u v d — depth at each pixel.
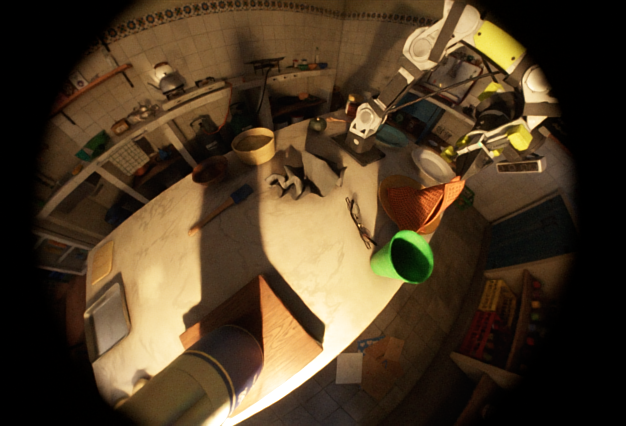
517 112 0.097
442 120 1.171
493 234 0.972
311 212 0.326
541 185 0.573
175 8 0.407
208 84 0.861
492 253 0.851
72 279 0.732
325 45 1.347
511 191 0.859
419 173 0.404
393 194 0.336
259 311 0.204
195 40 0.678
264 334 0.185
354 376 0.640
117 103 0.606
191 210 0.328
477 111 0.153
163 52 0.599
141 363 0.139
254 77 1.069
